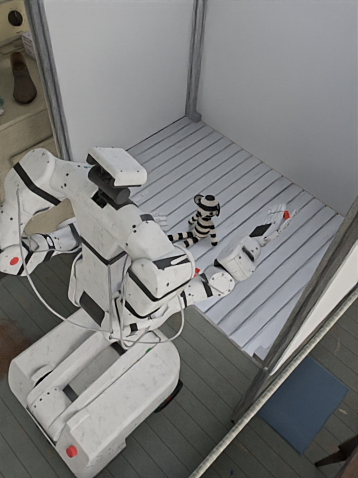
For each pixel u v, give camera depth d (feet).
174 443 6.395
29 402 5.549
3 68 6.658
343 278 3.542
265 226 4.530
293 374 7.088
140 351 5.703
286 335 4.014
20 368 5.703
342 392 6.949
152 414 6.623
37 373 5.595
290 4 4.867
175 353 5.920
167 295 3.405
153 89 6.195
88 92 5.362
